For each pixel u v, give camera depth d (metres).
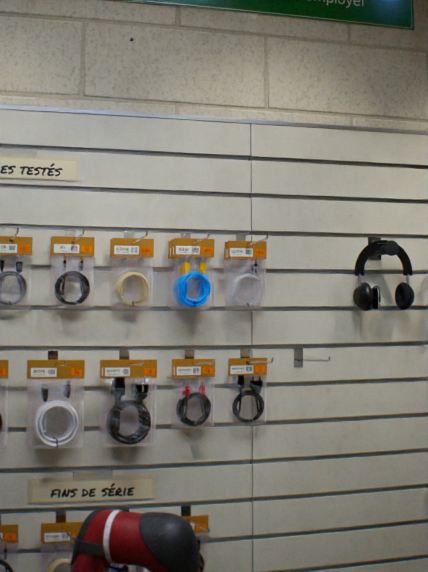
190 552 1.770
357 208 2.641
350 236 2.638
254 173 2.562
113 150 2.467
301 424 2.508
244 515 2.427
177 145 2.508
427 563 2.565
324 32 2.708
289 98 2.646
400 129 2.714
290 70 2.658
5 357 2.300
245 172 2.555
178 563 1.757
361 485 2.536
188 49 2.575
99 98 2.486
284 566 2.440
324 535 2.485
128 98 2.507
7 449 2.271
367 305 2.524
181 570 1.761
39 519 2.270
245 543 2.417
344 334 2.580
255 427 2.469
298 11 2.685
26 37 2.445
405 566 2.544
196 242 2.382
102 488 2.323
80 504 2.305
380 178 2.675
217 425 2.452
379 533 2.533
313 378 2.535
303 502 2.480
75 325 2.363
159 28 2.560
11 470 2.279
